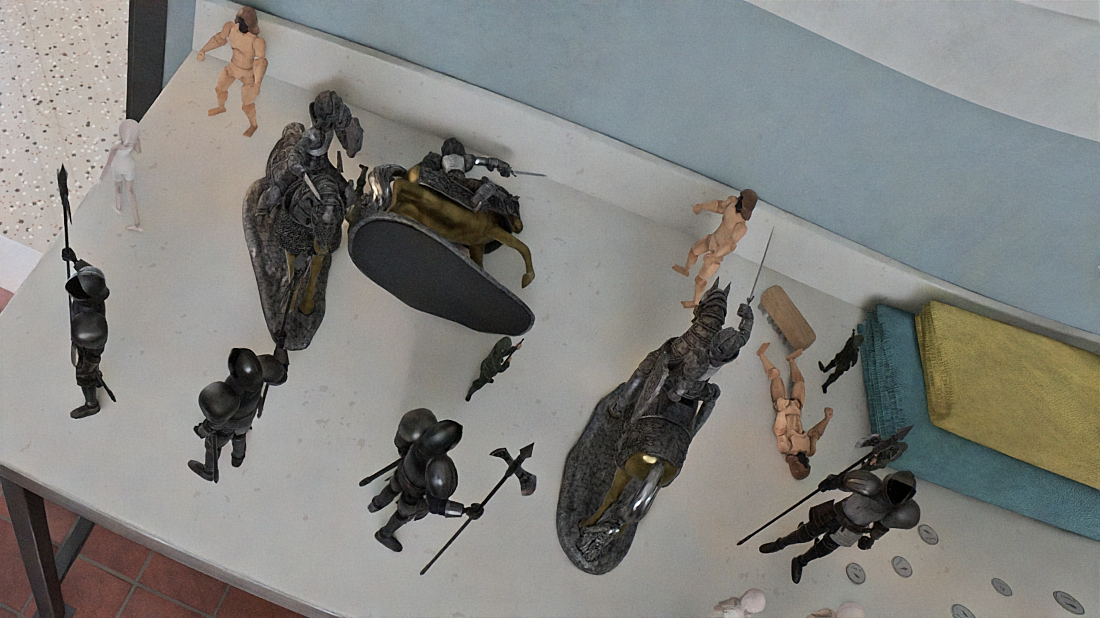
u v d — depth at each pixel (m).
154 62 1.310
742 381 0.898
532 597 0.738
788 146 0.914
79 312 0.751
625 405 0.757
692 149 0.991
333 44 1.127
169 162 1.096
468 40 1.053
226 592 1.554
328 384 0.896
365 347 0.928
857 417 0.858
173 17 1.246
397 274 0.906
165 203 1.052
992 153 0.773
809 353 0.923
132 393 0.882
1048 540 0.752
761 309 0.970
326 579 0.756
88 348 0.739
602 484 0.804
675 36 0.909
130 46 1.321
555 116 1.056
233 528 0.788
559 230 1.048
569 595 0.737
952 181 0.817
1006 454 0.740
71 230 1.019
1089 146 0.723
